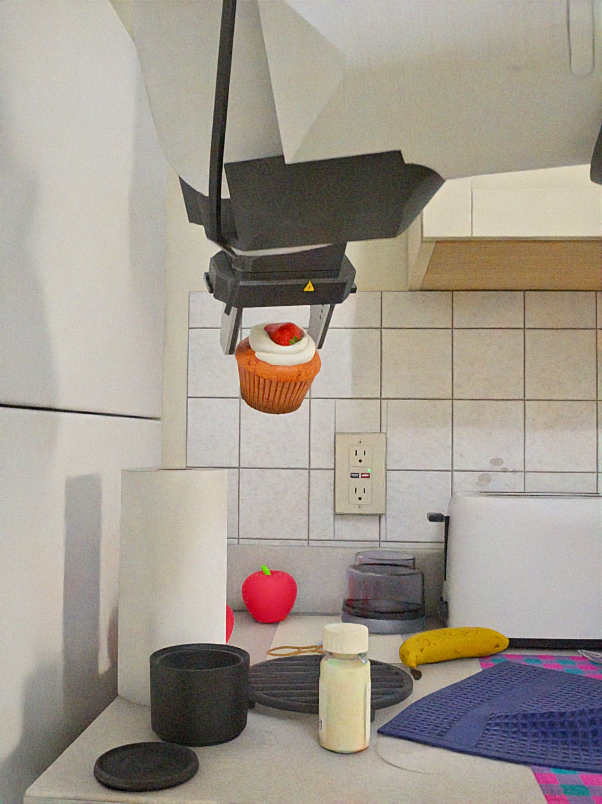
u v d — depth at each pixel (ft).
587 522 3.262
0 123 2.157
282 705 2.419
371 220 0.878
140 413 3.546
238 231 0.962
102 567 3.040
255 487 4.024
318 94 0.781
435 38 0.724
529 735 2.257
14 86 2.238
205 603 2.603
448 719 2.424
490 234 2.947
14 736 2.268
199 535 2.595
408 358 3.990
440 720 2.412
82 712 2.821
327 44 0.753
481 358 3.961
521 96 0.735
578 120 0.745
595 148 0.750
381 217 0.871
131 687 2.576
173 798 1.889
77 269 2.756
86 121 2.820
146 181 3.595
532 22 0.696
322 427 4.010
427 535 3.946
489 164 0.824
